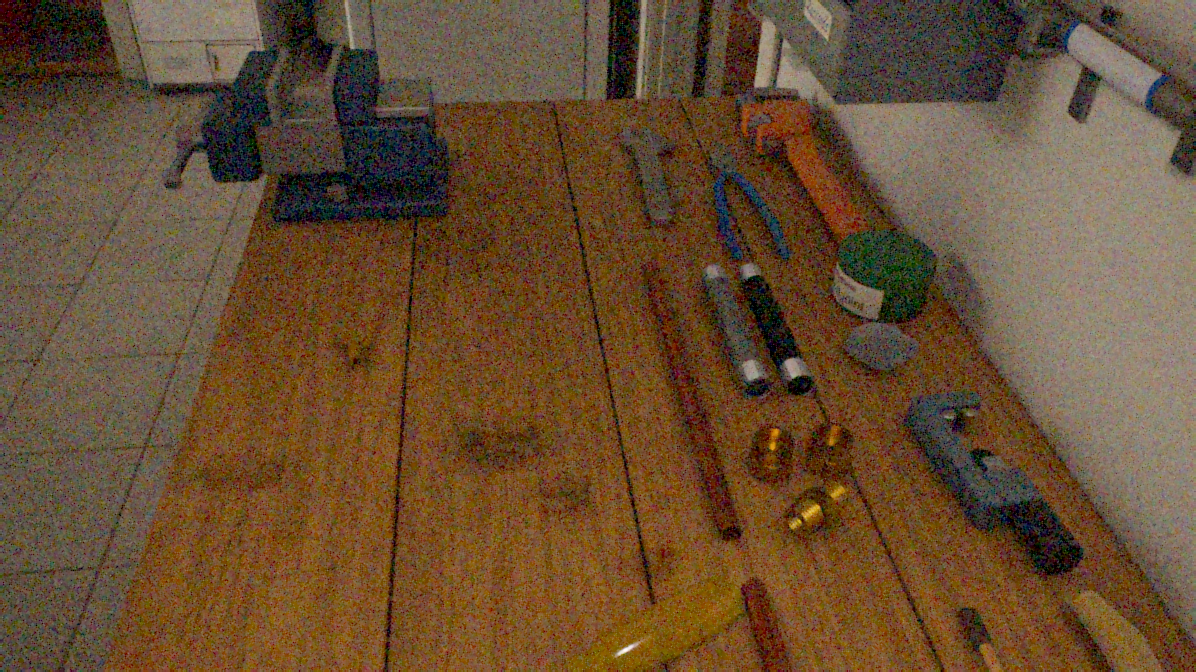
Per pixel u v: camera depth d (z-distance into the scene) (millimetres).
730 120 1080
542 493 610
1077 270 623
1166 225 540
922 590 556
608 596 547
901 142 875
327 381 694
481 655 514
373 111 847
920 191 842
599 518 594
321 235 857
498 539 579
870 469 635
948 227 794
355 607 536
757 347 740
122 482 1804
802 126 1000
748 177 969
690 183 955
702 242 864
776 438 635
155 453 1869
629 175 966
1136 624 540
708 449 627
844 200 885
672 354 711
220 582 548
